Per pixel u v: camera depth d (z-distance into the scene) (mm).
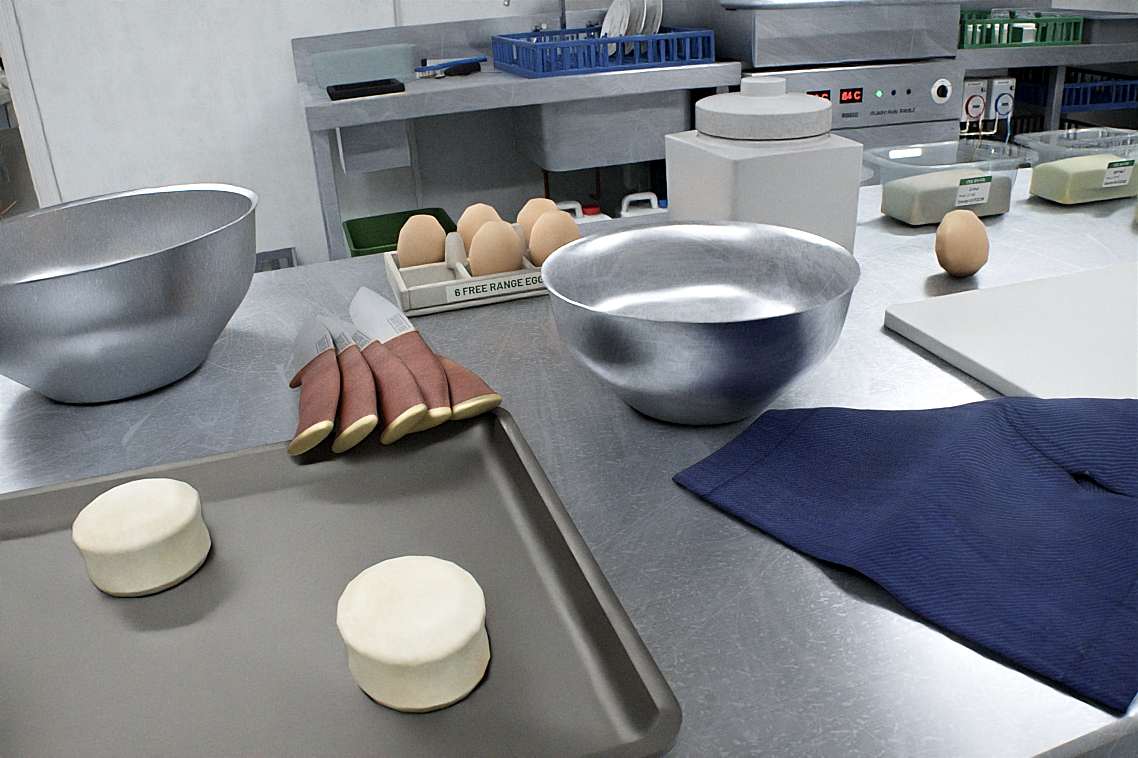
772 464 445
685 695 313
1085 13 2991
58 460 506
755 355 431
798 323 428
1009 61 2497
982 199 810
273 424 532
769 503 415
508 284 690
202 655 344
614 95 2217
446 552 400
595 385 551
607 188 3057
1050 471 406
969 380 521
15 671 337
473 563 391
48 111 2453
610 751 268
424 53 2684
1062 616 324
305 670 334
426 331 653
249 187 2718
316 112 2031
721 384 440
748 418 499
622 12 2523
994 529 369
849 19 2266
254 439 516
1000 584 342
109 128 2524
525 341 622
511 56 2576
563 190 3016
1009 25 2530
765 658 326
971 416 421
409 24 2654
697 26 2518
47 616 369
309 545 411
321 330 616
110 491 397
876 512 383
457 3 2667
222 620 363
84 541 367
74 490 438
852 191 593
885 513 378
